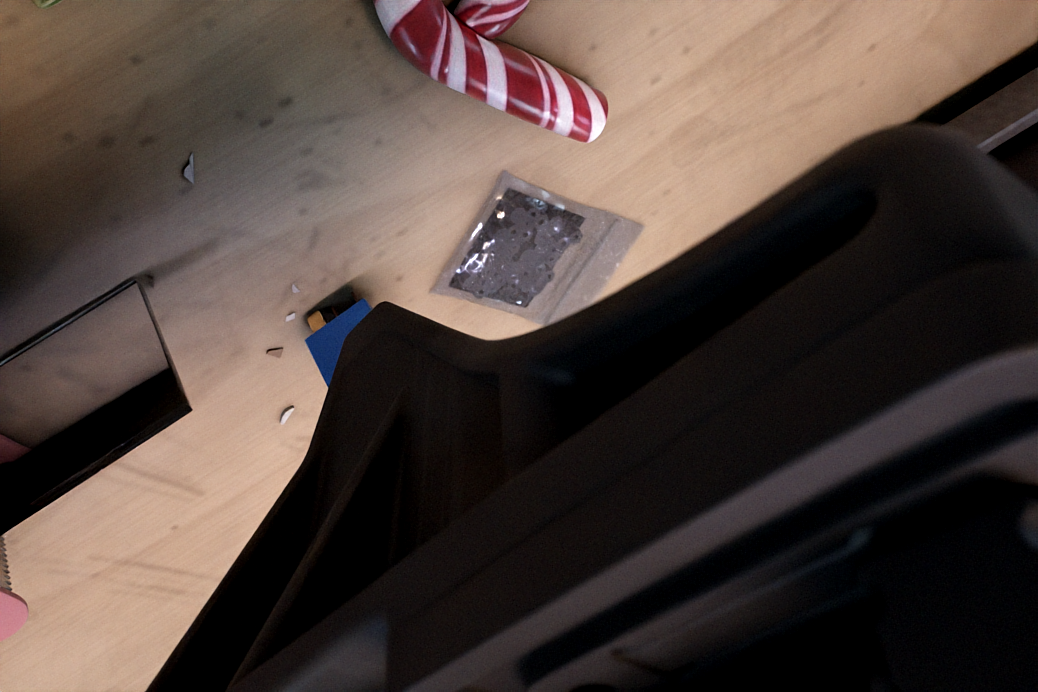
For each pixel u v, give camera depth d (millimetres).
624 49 295
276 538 128
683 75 312
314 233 287
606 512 55
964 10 351
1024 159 356
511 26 272
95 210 253
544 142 303
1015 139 362
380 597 72
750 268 57
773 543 53
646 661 62
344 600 103
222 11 236
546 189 316
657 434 54
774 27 316
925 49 355
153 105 242
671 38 300
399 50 251
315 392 328
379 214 293
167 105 244
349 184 281
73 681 367
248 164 263
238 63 245
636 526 52
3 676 348
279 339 306
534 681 64
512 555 60
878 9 332
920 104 373
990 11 357
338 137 270
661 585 58
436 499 107
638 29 293
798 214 53
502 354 84
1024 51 379
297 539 130
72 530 319
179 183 258
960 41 360
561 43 283
